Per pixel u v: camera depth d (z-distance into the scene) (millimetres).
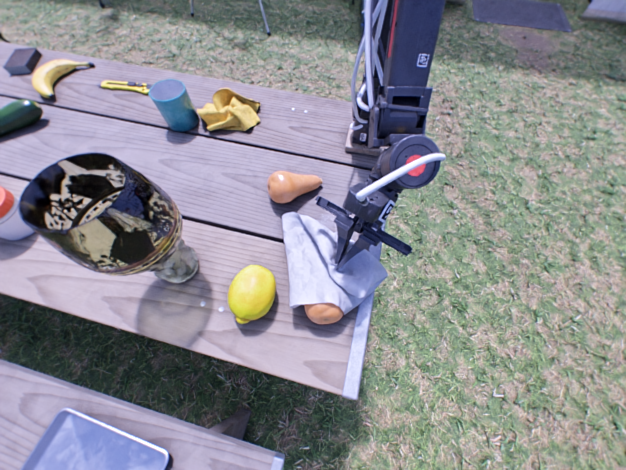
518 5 2536
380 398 1009
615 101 1867
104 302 439
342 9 2481
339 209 406
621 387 1032
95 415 605
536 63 2063
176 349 1084
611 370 1060
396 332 1122
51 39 2194
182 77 734
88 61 767
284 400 1003
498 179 1523
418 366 1061
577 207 1434
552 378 1045
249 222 514
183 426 598
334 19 2390
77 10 2431
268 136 627
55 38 2201
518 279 1238
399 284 1222
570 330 1132
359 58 391
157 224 300
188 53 2111
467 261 1279
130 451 571
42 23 2316
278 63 2055
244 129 625
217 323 424
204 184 557
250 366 396
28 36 2213
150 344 1090
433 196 1462
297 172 575
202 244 491
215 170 576
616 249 1316
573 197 1466
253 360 399
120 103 679
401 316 1154
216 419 973
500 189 1488
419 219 1390
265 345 409
